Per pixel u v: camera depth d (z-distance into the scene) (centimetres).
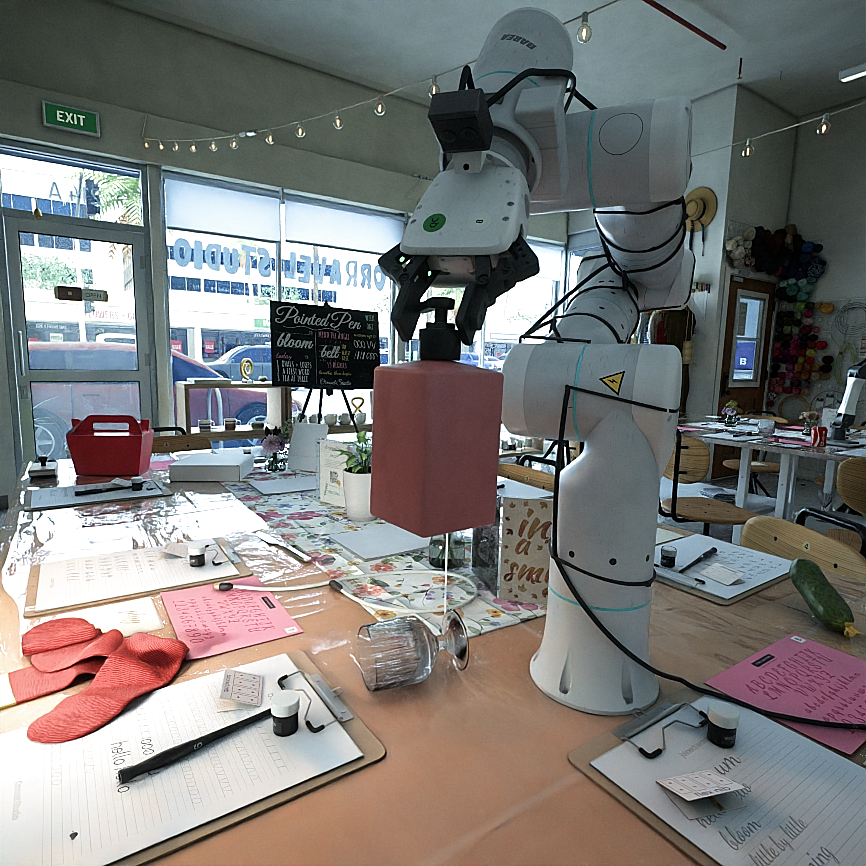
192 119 445.7
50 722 58.5
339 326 395.1
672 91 517.6
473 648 77.8
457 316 42.1
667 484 416.7
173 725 59.3
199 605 88.7
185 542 116.8
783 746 58.3
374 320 409.2
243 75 462.4
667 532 132.9
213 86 451.0
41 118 382.7
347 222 522.6
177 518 135.5
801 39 429.9
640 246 72.3
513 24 54.4
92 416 180.8
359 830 47.4
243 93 464.2
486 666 73.3
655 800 50.7
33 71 386.9
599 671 64.6
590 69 482.4
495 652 76.9
